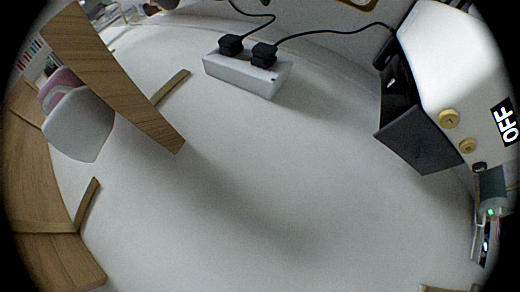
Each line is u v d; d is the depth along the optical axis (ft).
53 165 0.513
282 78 0.712
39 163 0.367
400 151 0.495
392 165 0.682
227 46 0.627
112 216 0.493
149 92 0.761
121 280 0.380
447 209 0.583
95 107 0.278
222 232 0.531
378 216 0.576
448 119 0.200
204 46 0.947
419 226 0.549
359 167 0.664
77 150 0.247
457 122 0.180
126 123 0.675
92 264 0.343
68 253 0.256
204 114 0.715
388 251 0.508
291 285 0.462
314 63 0.925
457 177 0.695
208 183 0.597
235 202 0.577
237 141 0.672
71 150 0.227
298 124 0.726
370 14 0.559
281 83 0.753
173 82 0.768
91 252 0.394
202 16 1.135
